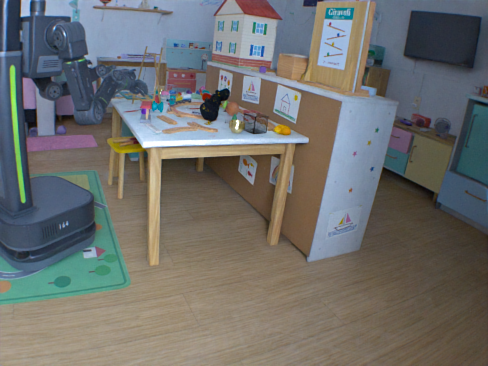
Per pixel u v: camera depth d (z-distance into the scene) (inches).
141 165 92.66
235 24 87.35
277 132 62.18
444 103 111.18
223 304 53.71
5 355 37.89
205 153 57.36
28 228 49.22
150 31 162.23
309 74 66.52
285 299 56.28
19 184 49.87
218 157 100.64
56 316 46.23
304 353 45.85
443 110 111.87
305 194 66.01
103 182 91.09
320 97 59.87
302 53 178.66
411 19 113.17
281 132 61.75
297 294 57.75
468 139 86.30
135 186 91.02
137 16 156.71
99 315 47.97
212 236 72.32
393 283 62.73
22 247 49.86
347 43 57.06
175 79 164.07
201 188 94.51
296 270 64.19
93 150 114.02
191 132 57.29
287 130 61.88
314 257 67.13
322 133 60.29
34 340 41.39
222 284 58.28
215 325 49.33
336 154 59.06
